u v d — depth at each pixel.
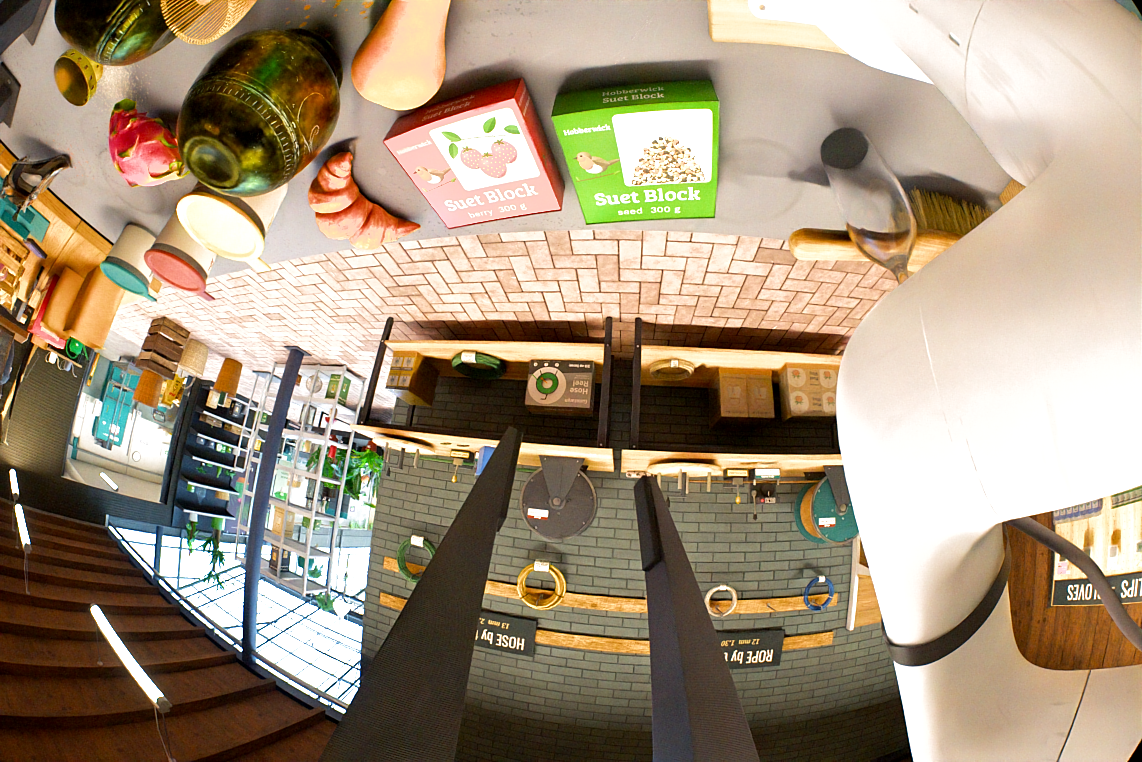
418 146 0.271
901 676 0.075
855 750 1.369
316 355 3.413
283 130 0.176
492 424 2.772
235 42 0.132
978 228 0.053
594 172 0.288
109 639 0.893
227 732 1.228
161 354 3.041
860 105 0.194
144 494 5.244
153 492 5.856
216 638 2.330
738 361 2.123
